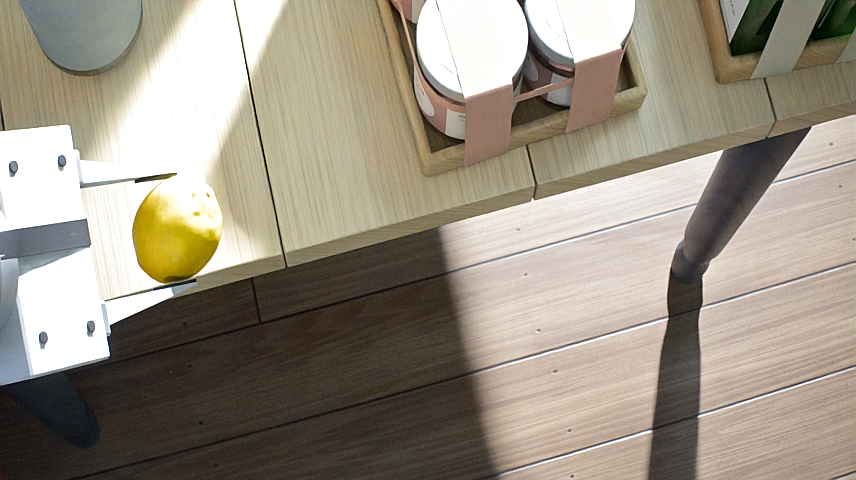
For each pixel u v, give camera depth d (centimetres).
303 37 114.6
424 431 186.8
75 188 89.6
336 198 111.9
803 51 111.7
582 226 192.9
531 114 112.9
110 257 110.6
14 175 85.8
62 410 164.2
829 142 196.1
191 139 112.7
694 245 177.3
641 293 191.1
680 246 186.4
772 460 186.8
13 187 85.6
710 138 113.6
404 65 111.5
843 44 112.0
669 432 187.3
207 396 187.2
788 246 192.9
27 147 86.9
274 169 112.3
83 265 89.2
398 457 186.0
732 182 155.8
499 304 190.5
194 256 98.8
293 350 188.7
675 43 115.1
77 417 171.1
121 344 188.4
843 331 190.6
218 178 112.1
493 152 111.7
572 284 191.2
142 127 112.8
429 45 104.1
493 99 104.2
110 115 113.0
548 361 189.0
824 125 196.6
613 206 193.6
